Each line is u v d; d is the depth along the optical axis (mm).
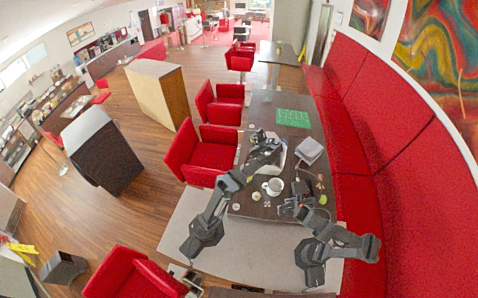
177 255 749
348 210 1088
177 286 662
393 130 1071
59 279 806
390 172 1034
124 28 5743
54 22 1916
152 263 785
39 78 2626
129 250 719
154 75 1986
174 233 835
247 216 826
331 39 2726
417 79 768
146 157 2400
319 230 414
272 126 1275
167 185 2084
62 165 2239
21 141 2277
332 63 2516
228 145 1425
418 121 770
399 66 985
